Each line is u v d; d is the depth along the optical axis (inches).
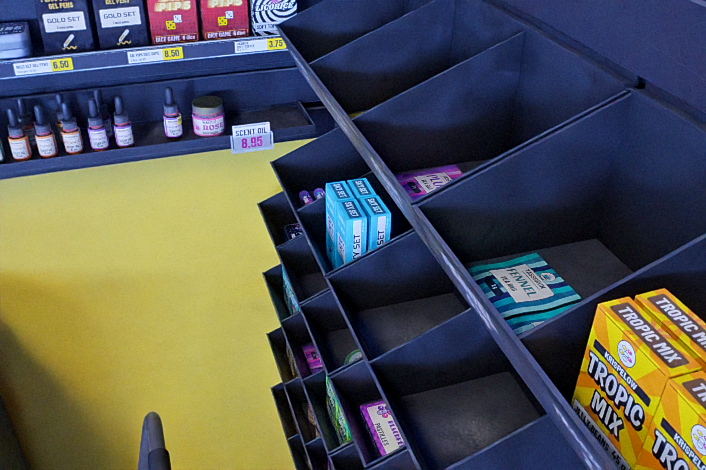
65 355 53.59
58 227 47.73
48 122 40.04
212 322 56.36
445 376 28.78
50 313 51.17
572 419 13.05
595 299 14.96
